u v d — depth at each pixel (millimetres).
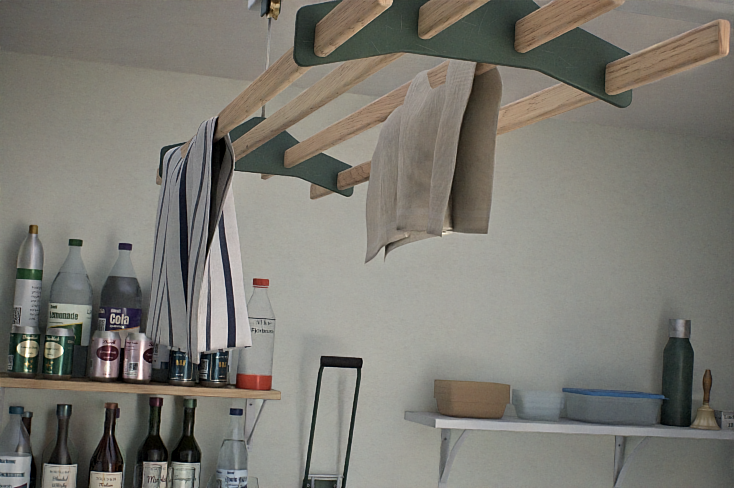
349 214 3141
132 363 2729
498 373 3240
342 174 2112
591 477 3304
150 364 2751
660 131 3424
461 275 3224
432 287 3198
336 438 3097
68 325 2791
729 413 3227
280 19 2444
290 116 1635
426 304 3190
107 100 2974
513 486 3234
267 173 2106
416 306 3182
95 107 2964
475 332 3227
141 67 3000
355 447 3111
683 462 3391
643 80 1119
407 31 1129
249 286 3052
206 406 3003
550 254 3305
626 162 3391
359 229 3147
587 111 3200
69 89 2948
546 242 3304
